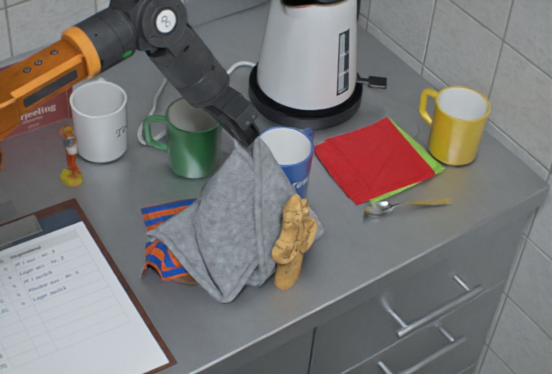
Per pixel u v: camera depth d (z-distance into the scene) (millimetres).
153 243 1343
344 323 1416
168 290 1311
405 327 1456
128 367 1216
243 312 1292
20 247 1342
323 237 1392
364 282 1338
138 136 1510
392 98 1613
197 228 1286
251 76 1599
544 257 1596
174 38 1067
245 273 1300
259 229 1279
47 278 1307
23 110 990
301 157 1430
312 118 1539
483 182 1486
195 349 1247
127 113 1554
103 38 1017
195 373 1224
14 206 1379
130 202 1420
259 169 1248
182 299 1302
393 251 1380
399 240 1395
